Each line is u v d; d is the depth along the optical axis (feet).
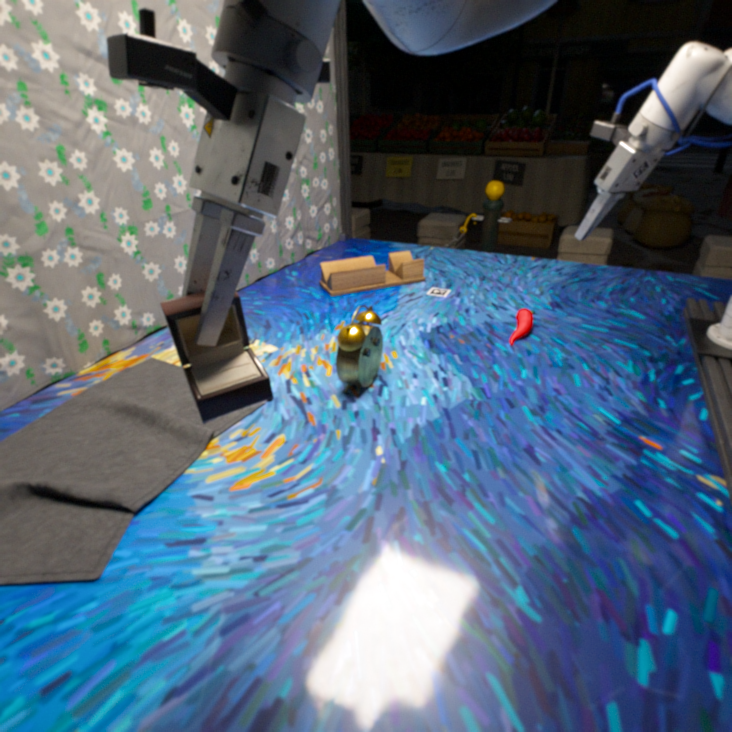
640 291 4.287
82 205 2.980
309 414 2.695
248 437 2.520
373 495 2.135
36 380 2.959
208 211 1.228
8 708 1.405
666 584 1.723
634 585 1.722
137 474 2.259
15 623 1.636
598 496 2.106
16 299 2.759
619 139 2.685
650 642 1.542
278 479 2.236
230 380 1.235
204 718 1.373
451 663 1.495
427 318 3.842
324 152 5.317
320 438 2.502
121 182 3.215
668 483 2.169
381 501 2.103
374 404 2.772
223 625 1.617
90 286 3.157
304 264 5.166
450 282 4.582
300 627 1.606
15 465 2.335
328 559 1.842
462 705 1.391
